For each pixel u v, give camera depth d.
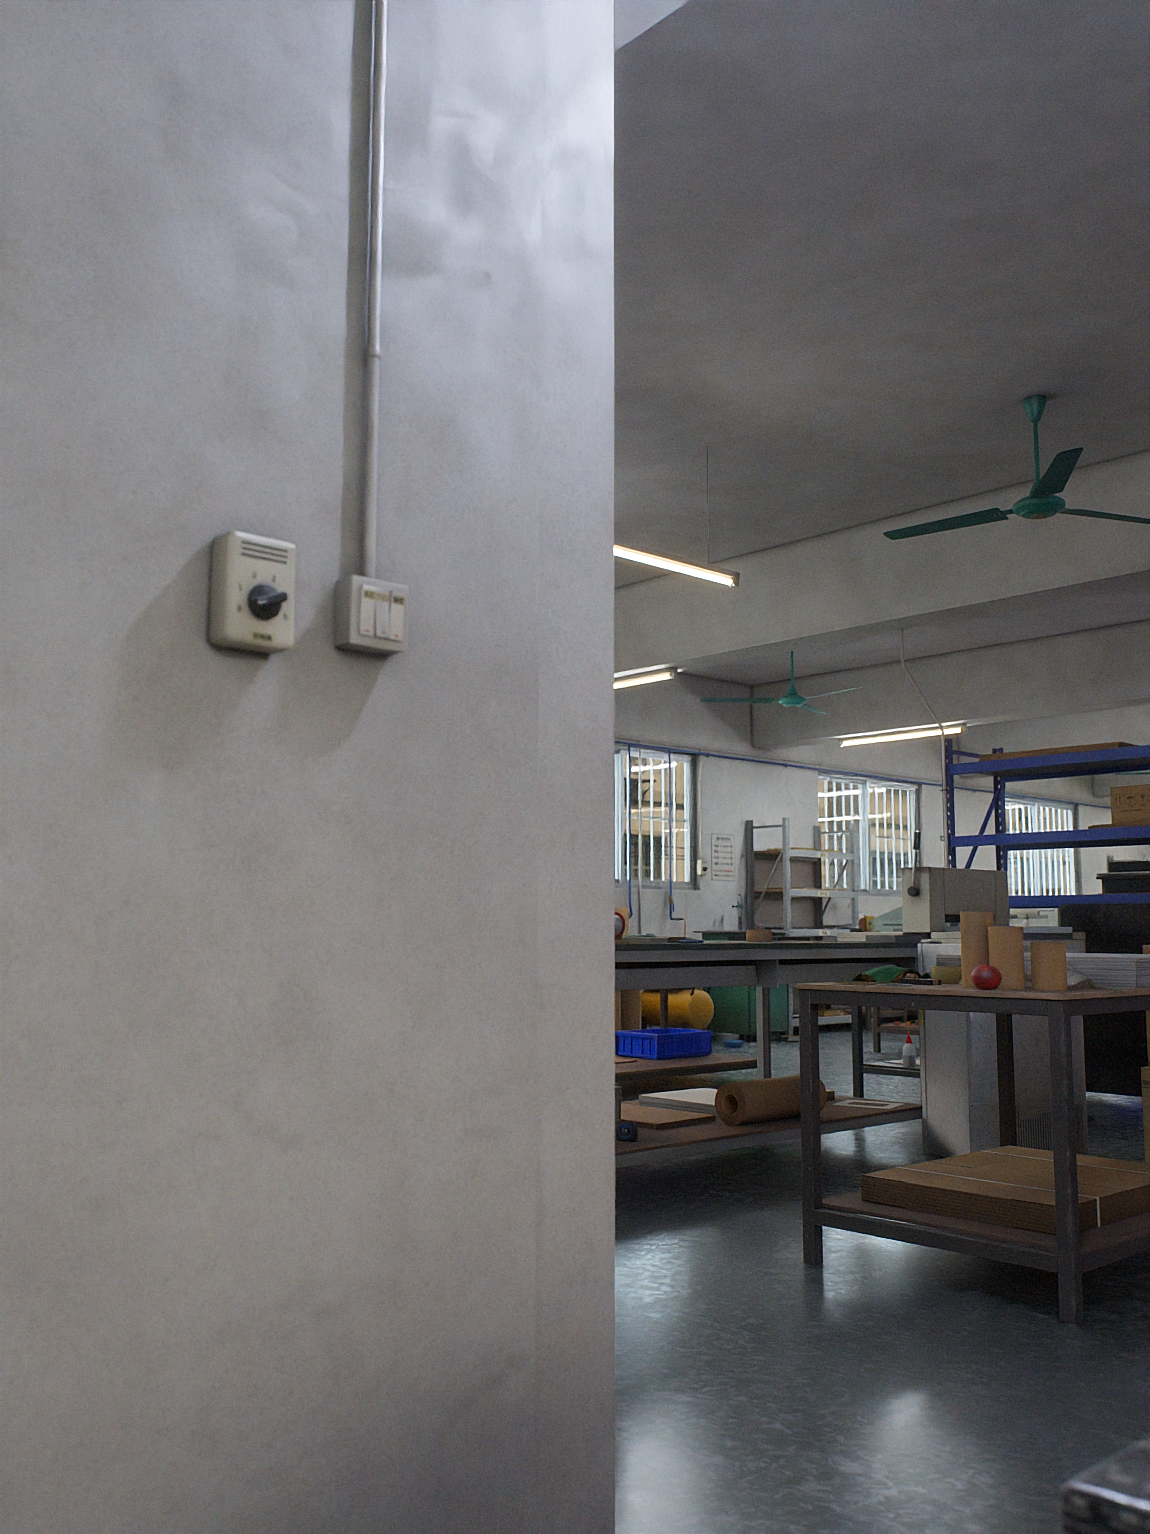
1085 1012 3.328
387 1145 1.689
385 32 1.821
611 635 2.036
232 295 1.647
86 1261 1.425
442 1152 1.745
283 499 1.670
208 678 1.580
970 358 5.365
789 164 4.010
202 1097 1.529
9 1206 1.378
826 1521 2.106
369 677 1.733
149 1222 1.475
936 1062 5.501
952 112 3.753
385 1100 1.693
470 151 1.930
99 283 1.532
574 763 1.962
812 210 4.266
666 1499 2.185
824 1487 2.235
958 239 4.442
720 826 12.099
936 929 6.614
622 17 2.511
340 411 1.739
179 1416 1.478
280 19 1.730
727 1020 11.267
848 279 4.717
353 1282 1.640
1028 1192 3.550
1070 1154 3.219
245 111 1.682
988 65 3.549
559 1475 1.828
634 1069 7.542
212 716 1.579
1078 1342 3.028
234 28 1.682
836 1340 3.036
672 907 11.589
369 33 1.825
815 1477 2.275
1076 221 4.327
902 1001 3.582
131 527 1.532
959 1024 5.296
